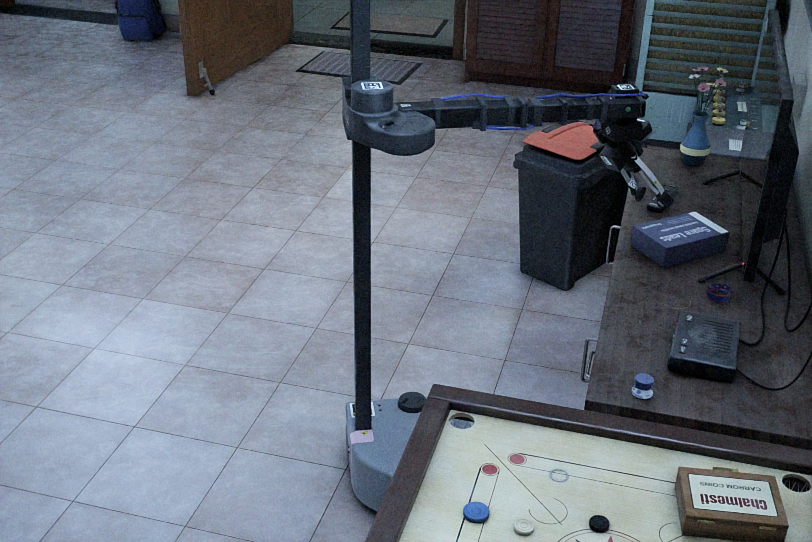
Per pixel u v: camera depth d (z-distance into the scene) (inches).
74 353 118.44
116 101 192.65
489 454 65.29
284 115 187.64
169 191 157.84
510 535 58.95
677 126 158.44
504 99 81.99
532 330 124.47
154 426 106.81
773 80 88.13
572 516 60.42
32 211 150.90
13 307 127.12
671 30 152.21
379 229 147.66
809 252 97.40
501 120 80.90
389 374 115.80
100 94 195.90
